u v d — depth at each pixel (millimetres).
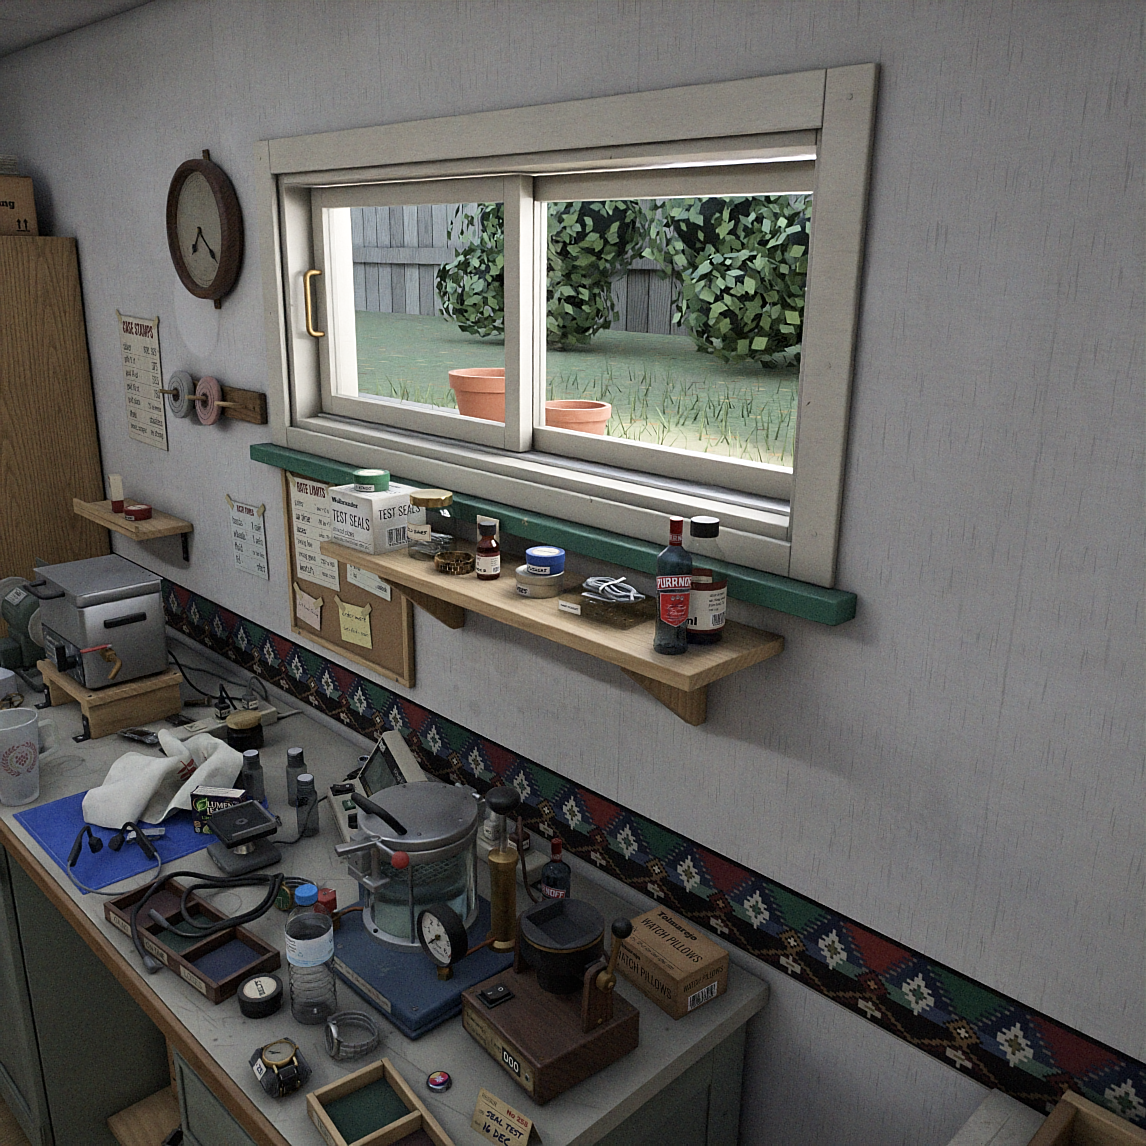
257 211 1884
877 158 1051
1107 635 981
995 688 1071
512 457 1609
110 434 2599
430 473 1666
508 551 1583
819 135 1095
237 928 1418
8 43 2463
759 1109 1431
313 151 1725
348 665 1987
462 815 1381
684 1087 1296
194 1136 1308
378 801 1412
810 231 1125
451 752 1796
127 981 1363
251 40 1814
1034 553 1015
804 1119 1375
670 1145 1311
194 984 1331
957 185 999
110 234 2376
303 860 1626
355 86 1631
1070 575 995
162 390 2171
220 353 2111
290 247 1871
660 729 1426
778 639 1236
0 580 2551
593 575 1461
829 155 1074
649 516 1350
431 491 1538
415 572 1469
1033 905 1086
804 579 1197
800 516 1185
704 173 1307
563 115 1322
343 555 1575
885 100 1033
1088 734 1011
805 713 1248
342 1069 1208
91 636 1975
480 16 1408
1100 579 976
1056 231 944
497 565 1438
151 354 2335
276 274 1881
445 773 1822
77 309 2544
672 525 1146
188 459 2310
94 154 2356
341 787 1757
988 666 1071
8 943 1844
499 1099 1116
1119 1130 1034
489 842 1622
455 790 1447
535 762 1636
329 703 2068
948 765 1126
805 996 1333
